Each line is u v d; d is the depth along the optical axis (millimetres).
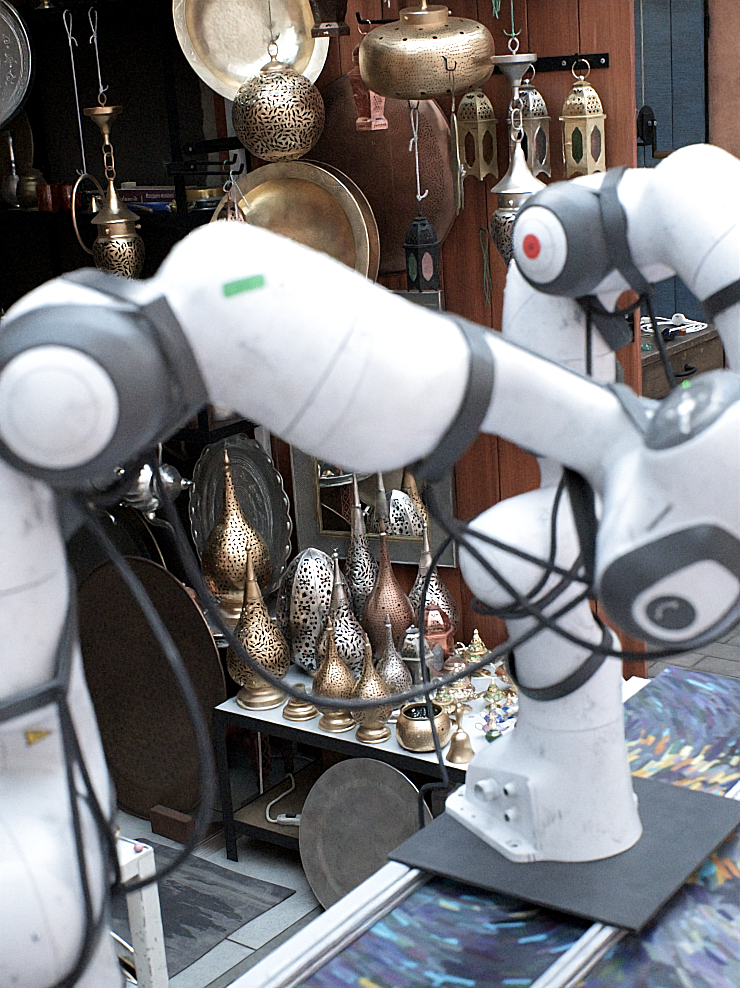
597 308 1473
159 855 3500
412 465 1022
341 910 1640
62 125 3915
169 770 3626
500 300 3375
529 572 1520
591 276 1398
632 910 1547
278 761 3931
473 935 1572
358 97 3101
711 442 916
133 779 3721
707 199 1328
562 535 1542
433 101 3307
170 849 3523
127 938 3177
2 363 865
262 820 3420
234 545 3746
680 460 926
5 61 3562
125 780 3739
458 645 3663
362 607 3579
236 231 932
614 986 1471
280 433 957
